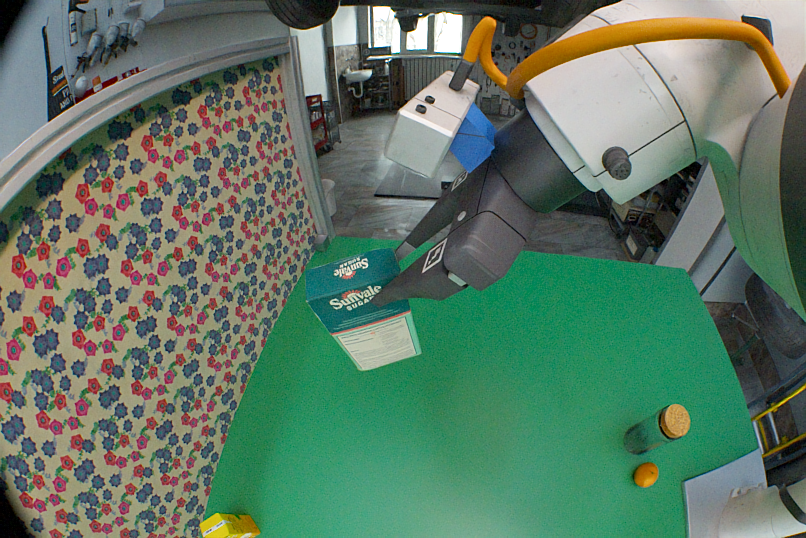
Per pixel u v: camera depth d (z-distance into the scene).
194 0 0.797
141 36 0.678
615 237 2.284
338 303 0.242
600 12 0.076
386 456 0.430
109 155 0.158
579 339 0.624
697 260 1.305
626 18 0.066
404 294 0.202
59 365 0.087
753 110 0.057
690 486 0.324
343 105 4.384
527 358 0.589
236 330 0.472
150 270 0.260
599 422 0.475
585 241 2.214
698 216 1.297
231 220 0.442
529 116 0.121
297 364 0.547
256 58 0.355
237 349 0.472
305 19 0.964
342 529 0.321
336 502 0.356
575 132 0.094
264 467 0.375
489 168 0.157
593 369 0.565
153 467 0.198
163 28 0.826
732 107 0.062
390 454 0.434
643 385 0.526
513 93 0.111
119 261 0.202
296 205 0.678
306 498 0.350
